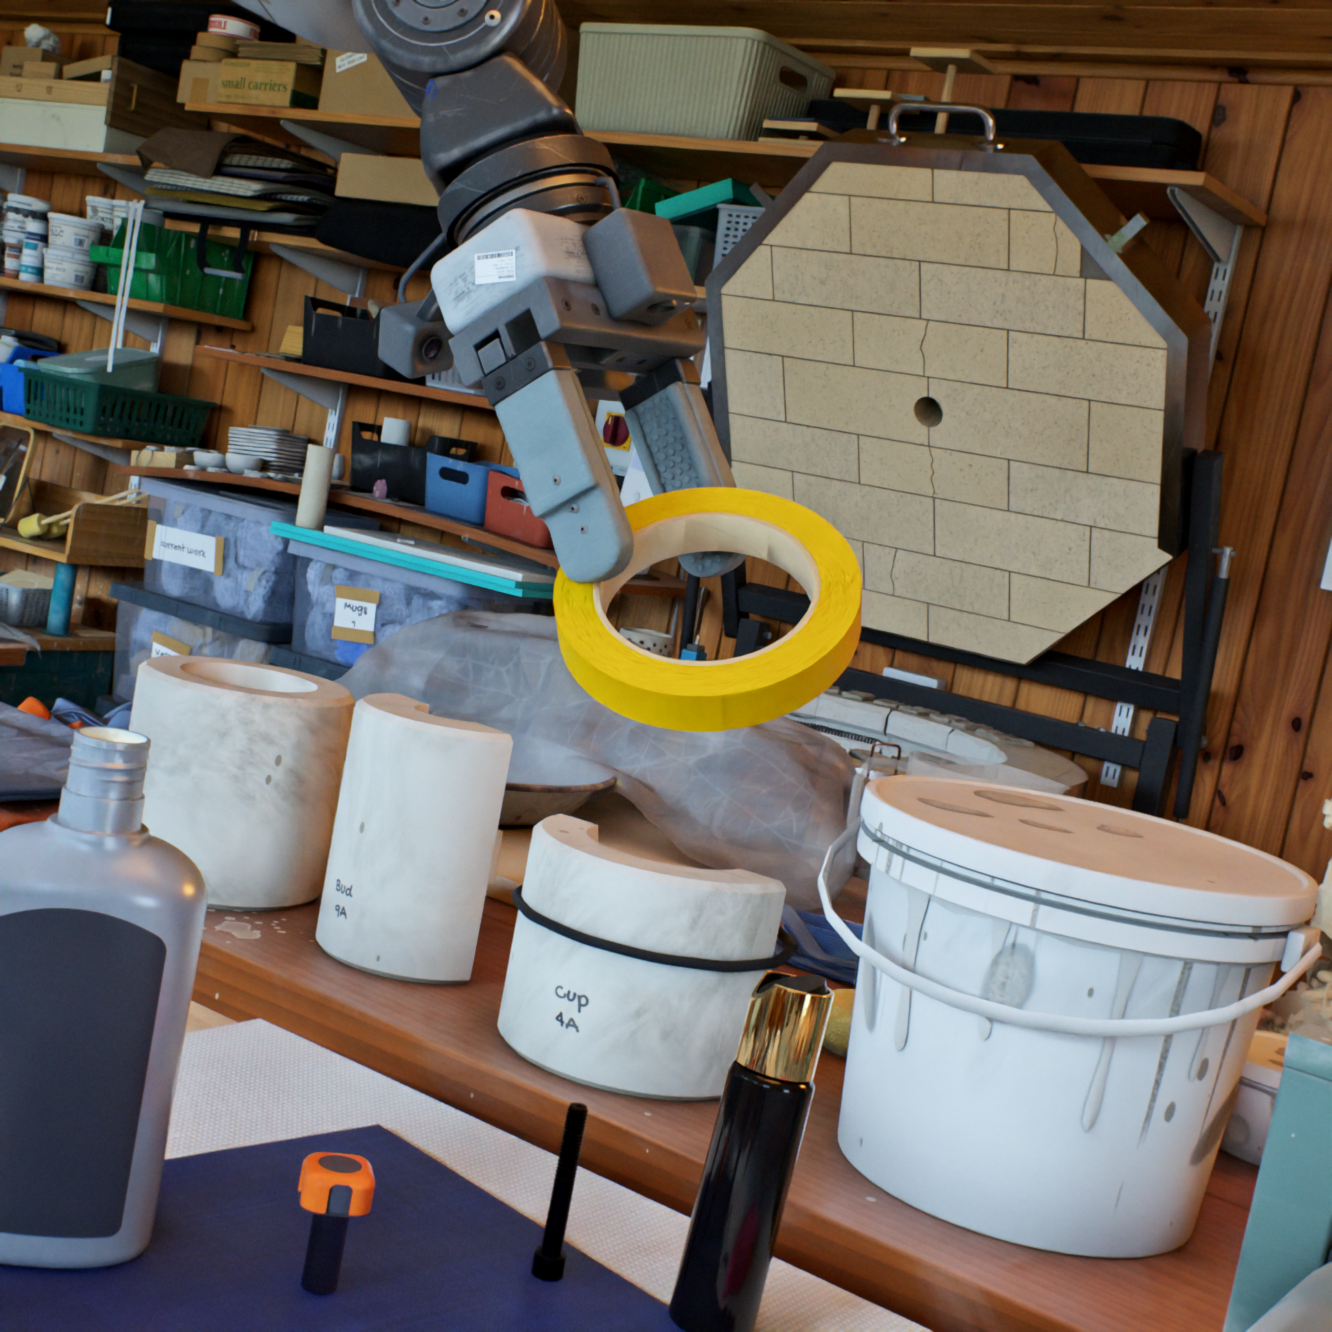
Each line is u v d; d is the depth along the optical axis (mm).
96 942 620
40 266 4070
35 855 620
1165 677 2799
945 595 2895
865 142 2659
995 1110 900
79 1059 624
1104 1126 892
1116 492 2645
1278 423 2790
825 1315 715
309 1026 1089
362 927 1135
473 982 1159
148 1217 650
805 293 2818
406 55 698
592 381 734
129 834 631
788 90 3085
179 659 1282
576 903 1011
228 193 3586
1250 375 2815
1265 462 2800
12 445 4066
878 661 3159
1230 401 2831
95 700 4061
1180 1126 906
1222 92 2847
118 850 625
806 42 3206
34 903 615
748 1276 669
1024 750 2700
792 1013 665
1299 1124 660
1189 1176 923
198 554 3662
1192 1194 932
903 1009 930
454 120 696
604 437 3367
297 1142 780
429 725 1119
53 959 618
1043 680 2894
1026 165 2519
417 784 1120
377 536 3375
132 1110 634
